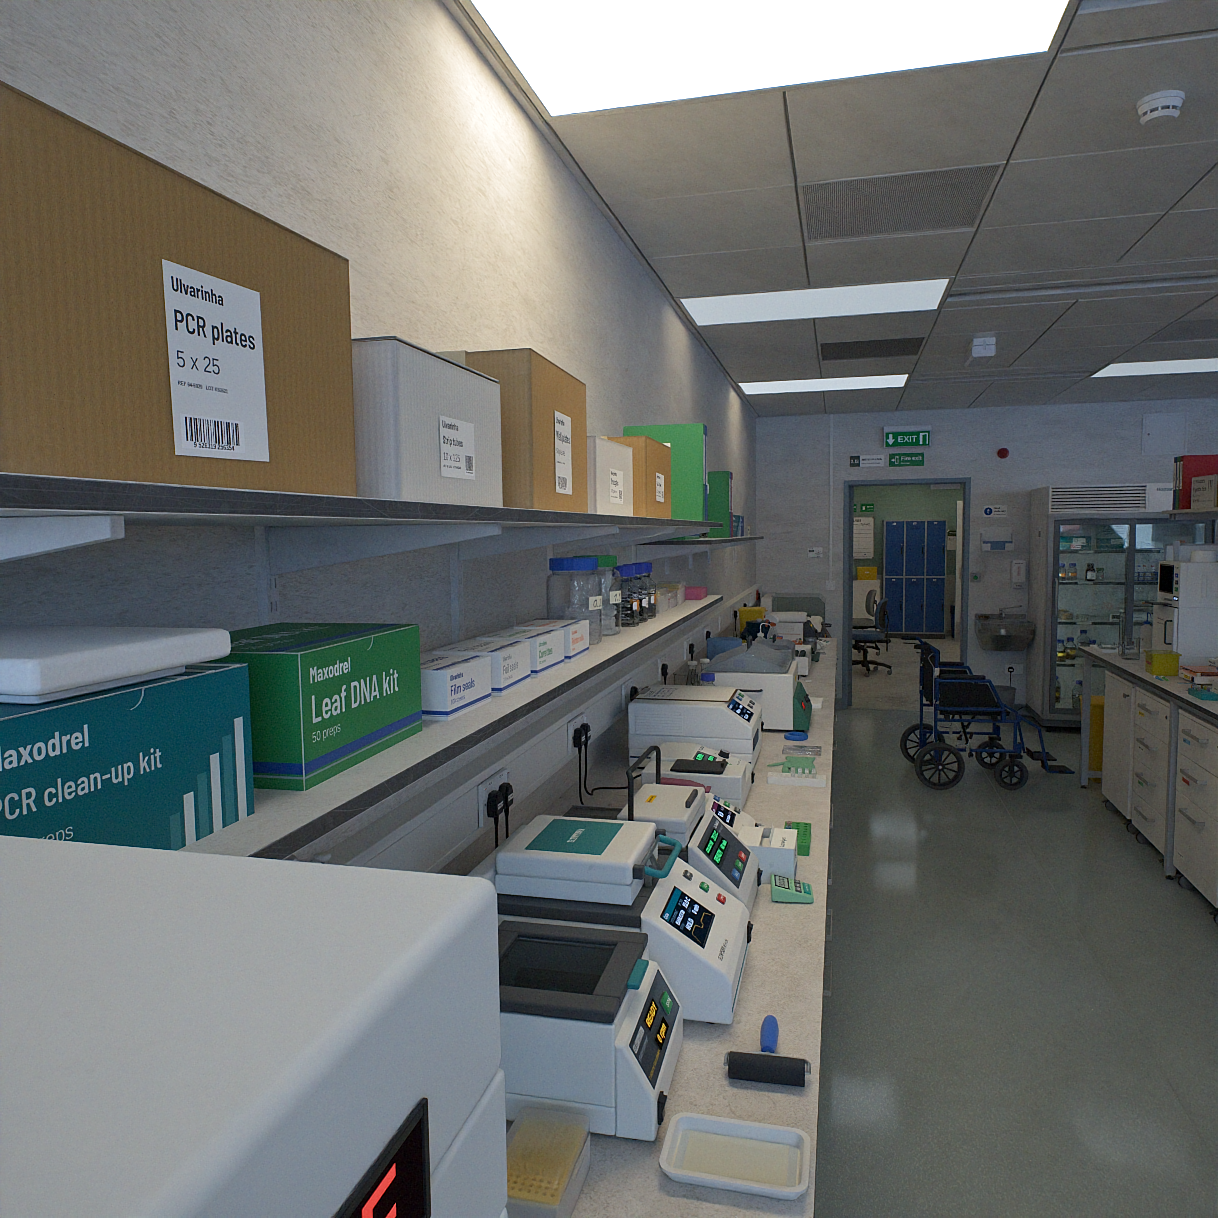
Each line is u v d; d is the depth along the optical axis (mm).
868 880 4242
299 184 1315
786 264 3560
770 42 1946
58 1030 196
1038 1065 2765
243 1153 162
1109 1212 2168
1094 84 2144
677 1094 1199
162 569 1056
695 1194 1018
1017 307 4294
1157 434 7505
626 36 1915
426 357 1009
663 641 4050
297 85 1309
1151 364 5857
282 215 1276
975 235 3251
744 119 2305
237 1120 166
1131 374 6232
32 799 515
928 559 13476
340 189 1423
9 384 500
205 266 644
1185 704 3911
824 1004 3136
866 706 8434
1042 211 2999
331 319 794
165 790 616
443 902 262
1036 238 3279
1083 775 5690
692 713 2780
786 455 8263
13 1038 193
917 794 5611
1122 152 2535
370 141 1511
